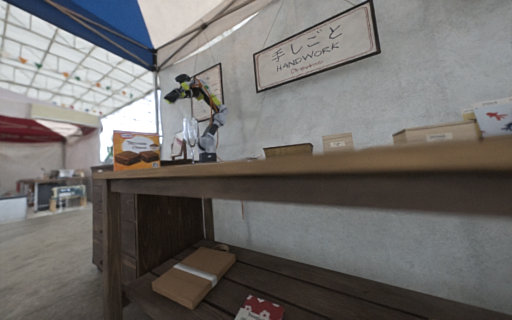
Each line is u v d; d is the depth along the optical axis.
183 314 0.480
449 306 0.452
